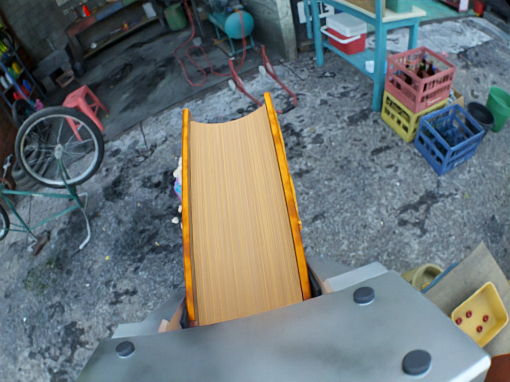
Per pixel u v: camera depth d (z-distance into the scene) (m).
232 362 0.057
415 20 1.378
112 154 2.340
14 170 2.351
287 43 2.369
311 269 0.121
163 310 0.112
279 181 0.142
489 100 1.493
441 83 1.384
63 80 4.061
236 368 0.055
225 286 0.123
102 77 3.457
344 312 0.064
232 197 0.142
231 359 0.059
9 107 2.790
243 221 0.136
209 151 0.156
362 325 0.057
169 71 2.949
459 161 1.496
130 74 3.207
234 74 2.294
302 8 2.197
